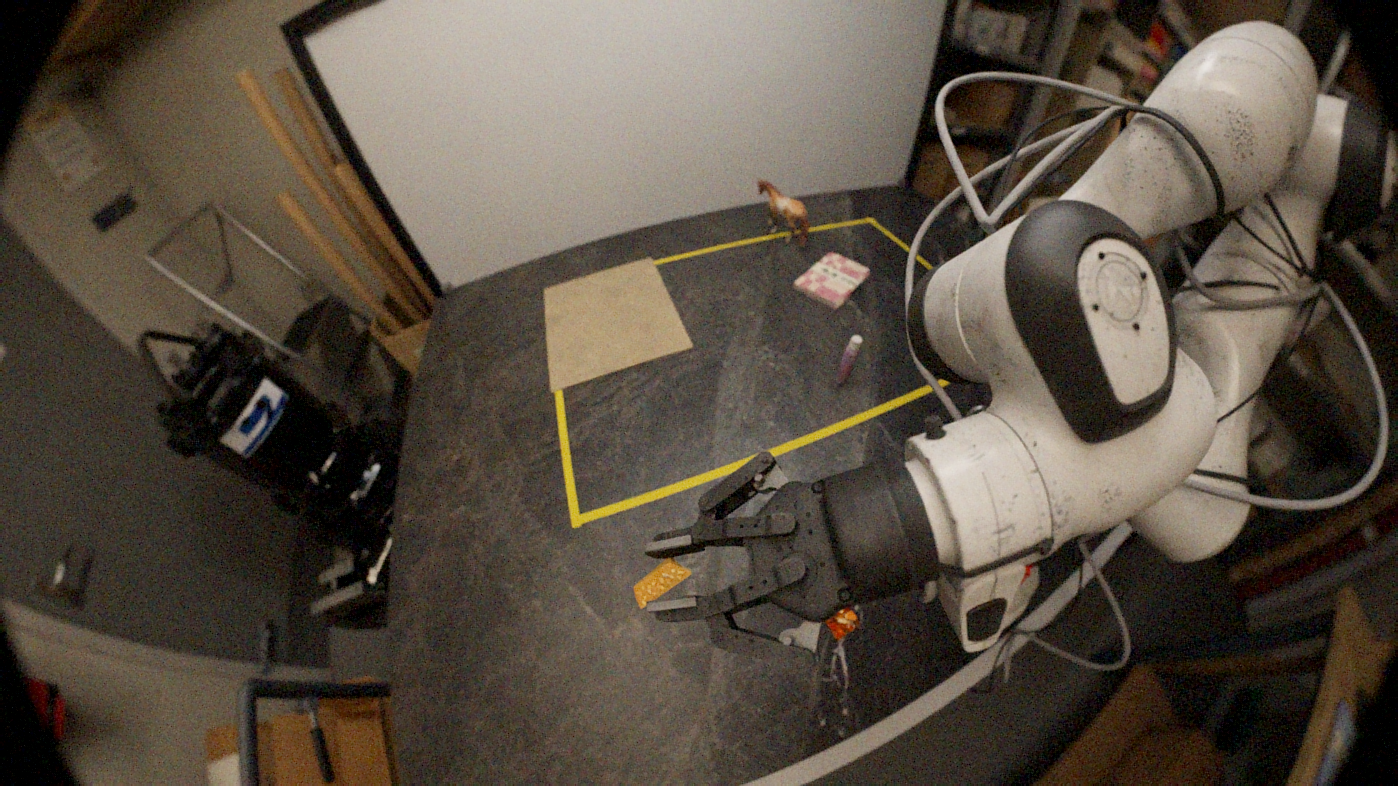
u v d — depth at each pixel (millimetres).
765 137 967
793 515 199
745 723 369
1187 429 96
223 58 402
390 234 872
